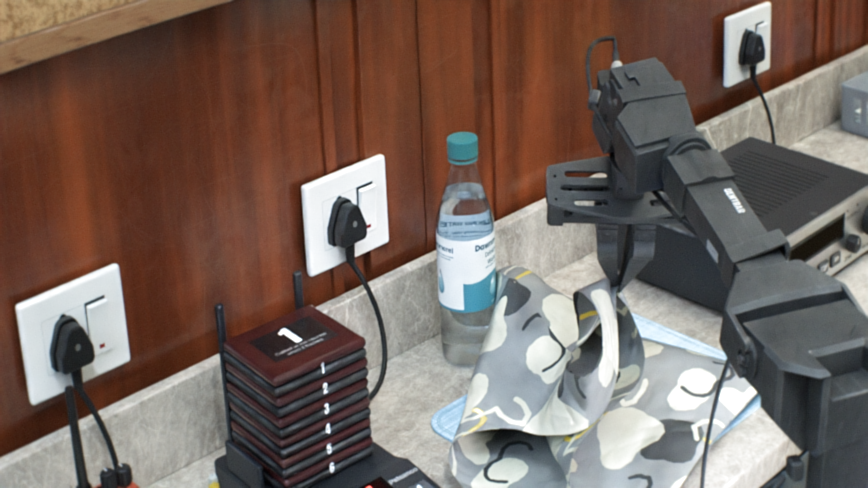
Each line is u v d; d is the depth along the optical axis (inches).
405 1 58.22
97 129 49.52
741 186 66.80
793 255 61.66
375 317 59.46
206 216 53.88
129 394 53.05
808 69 83.08
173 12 49.41
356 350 49.59
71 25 46.56
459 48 61.06
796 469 35.70
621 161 43.90
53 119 48.13
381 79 58.24
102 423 49.97
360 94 57.72
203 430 54.13
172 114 51.72
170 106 51.57
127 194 51.06
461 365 59.91
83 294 49.72
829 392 34.30
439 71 60.51
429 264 61.09
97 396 52.00
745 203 40.96
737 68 76.10
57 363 48.93
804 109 80.83
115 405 51.39
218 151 53.61
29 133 47.56
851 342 35.26
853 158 78.46
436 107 60.86
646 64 45.95
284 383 47.78
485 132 63.97
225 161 53.96
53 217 48.99
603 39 51.55
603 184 49.24
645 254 49.74
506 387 53.81
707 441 43.96
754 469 52.05
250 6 53.16
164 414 52.60
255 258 56.07
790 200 65.07
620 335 55.17
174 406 52.86
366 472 50.23
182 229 53.20
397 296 60.12
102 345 50.57
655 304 63.87
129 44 49.69
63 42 46.48
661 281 64.37
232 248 55.13
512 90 64.64
